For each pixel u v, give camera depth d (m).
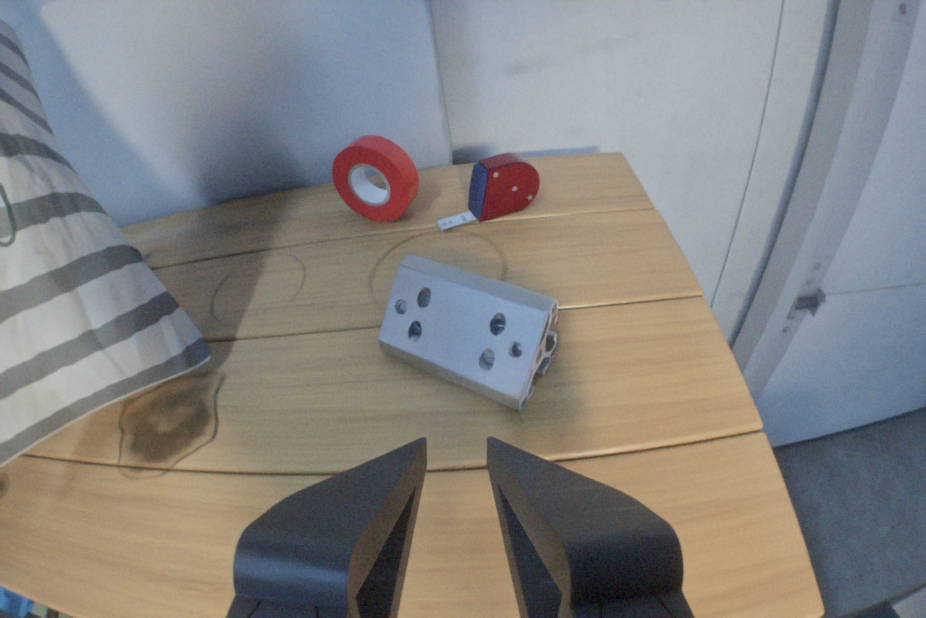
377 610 0.089
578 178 0.387
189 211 0.441
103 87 0.344
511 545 0.105
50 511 0.205
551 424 0.228
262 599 0.061
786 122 0.482
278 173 0.439
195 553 0.191
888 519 0.848
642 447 0.214
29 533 0.193
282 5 0.320
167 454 0.233
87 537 0.195
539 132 0.507
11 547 0.184
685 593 0.161
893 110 0.398
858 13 0.311
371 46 0.355
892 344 0.745
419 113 0.403
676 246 0.312
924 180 0.464
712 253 0.638
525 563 0.101
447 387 0.251
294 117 0.397
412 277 0.253
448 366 0.242
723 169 0.537
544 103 0.481
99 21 0.296
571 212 0.353
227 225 0.405
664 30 0.415
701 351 0.247
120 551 0.190
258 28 0.332
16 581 0.169
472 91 0.470
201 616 0.168
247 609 0.058
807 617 0.140
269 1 0.316
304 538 0.066
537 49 0.436
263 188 0.450
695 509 0.186
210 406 0.257
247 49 0.344
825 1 0.364
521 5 0.402
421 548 0.190
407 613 0.170
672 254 0.307
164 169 0.421
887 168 0.458
